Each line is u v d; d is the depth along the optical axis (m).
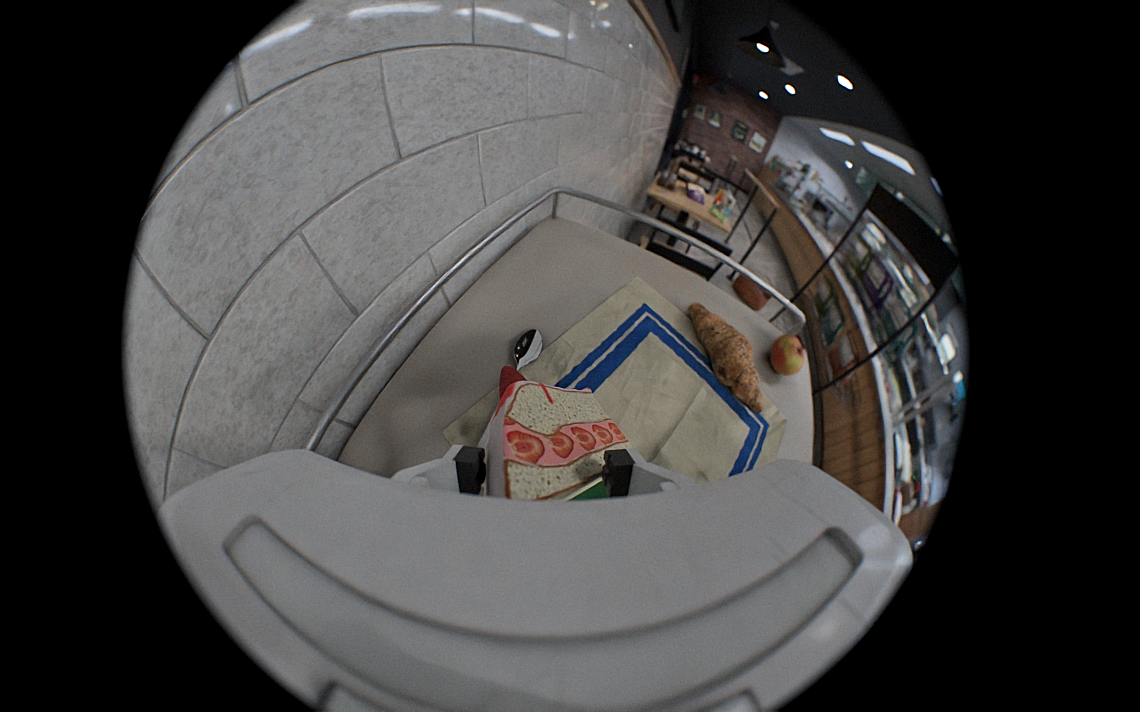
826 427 1.032
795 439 0.205
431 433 0.207
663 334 0.277
